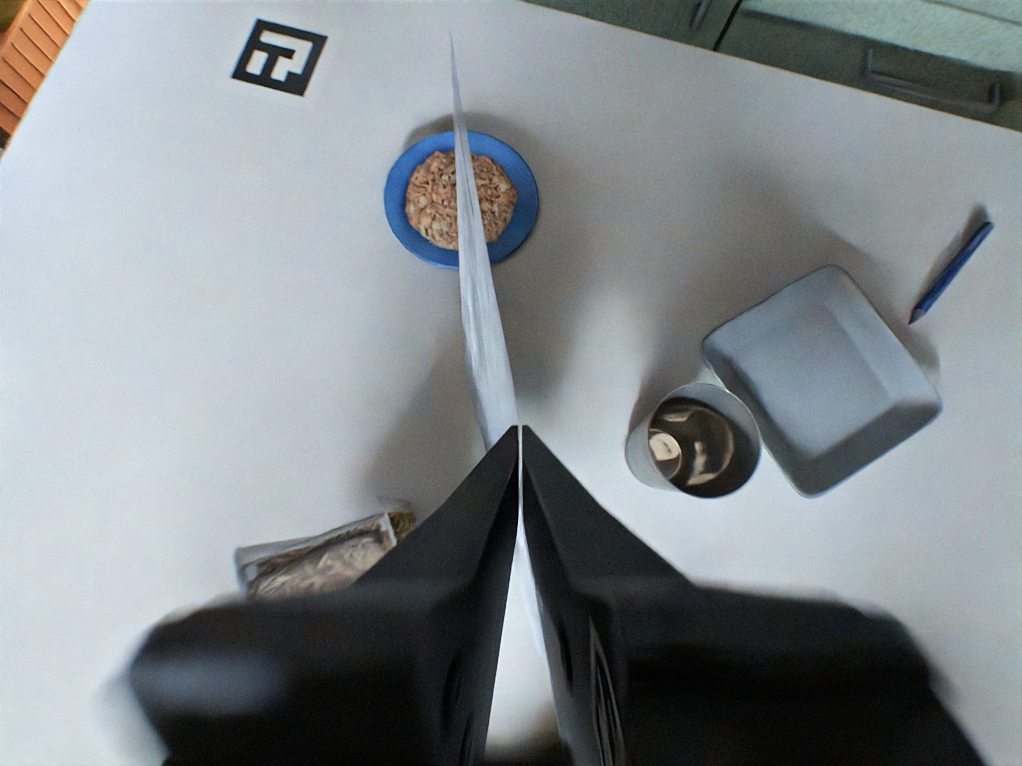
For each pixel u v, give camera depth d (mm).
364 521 281
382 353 457
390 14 537
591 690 63
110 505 418
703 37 679
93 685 389
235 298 461
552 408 454
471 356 351
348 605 50
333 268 472
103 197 476
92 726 383
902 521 448
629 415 456
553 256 486
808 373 466
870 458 436
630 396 460
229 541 416
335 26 530
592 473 444
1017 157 538
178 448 430
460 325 467
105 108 496
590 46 541
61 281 456
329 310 463
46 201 472
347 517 425
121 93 500
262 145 496
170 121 496
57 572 405
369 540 280
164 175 484
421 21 537
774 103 537
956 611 434
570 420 453
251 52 518
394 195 479
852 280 471
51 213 470
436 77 523
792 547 439
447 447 442
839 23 620
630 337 472
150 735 51
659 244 495
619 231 496
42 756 377
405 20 536
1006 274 507
